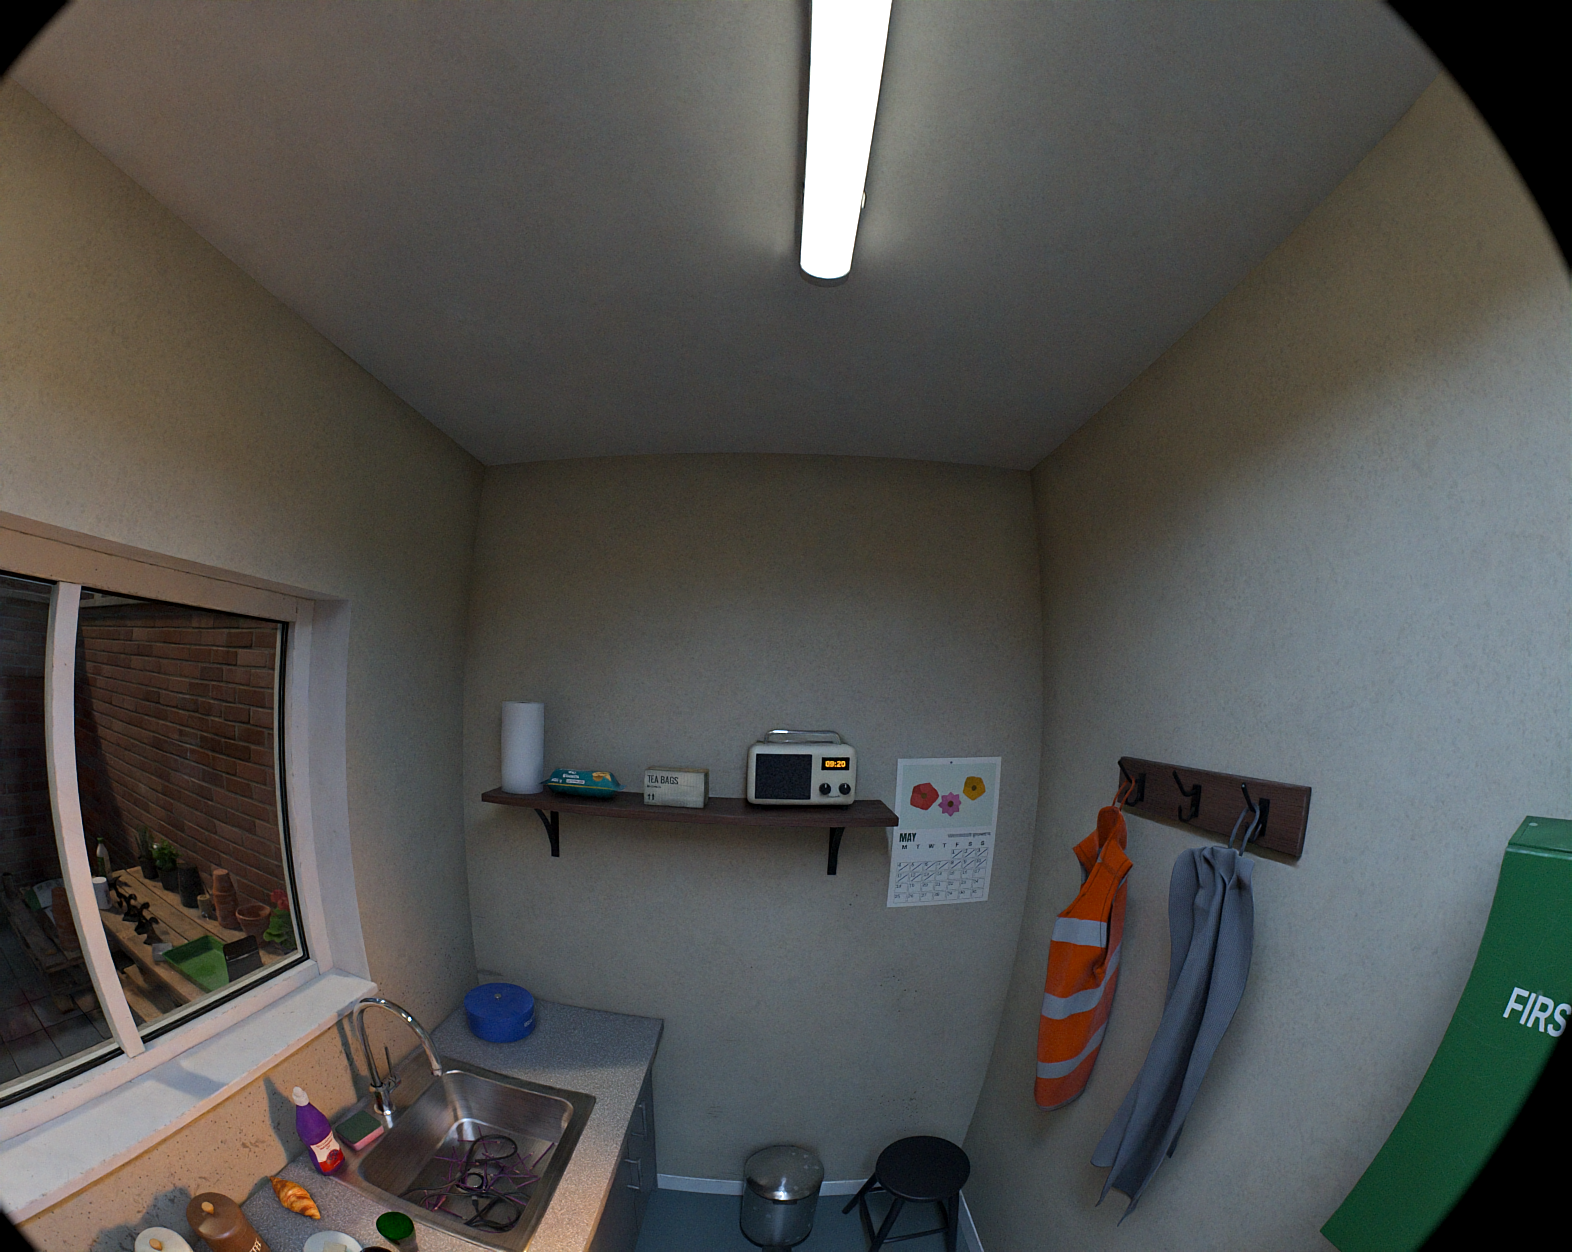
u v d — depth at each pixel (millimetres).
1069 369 845
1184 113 226
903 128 403
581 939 1346
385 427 993
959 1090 1214
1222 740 623
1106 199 418
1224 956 440
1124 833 789
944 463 1386
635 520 1433
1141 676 875
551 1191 596
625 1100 921
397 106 315
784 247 649
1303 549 445
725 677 1380
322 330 716
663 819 1161
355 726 959
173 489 476
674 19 272
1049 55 239
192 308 414
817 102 355
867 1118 1228
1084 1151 623
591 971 1336
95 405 298
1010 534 1357
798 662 1371
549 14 245
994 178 449
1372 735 311
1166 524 782
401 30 210
